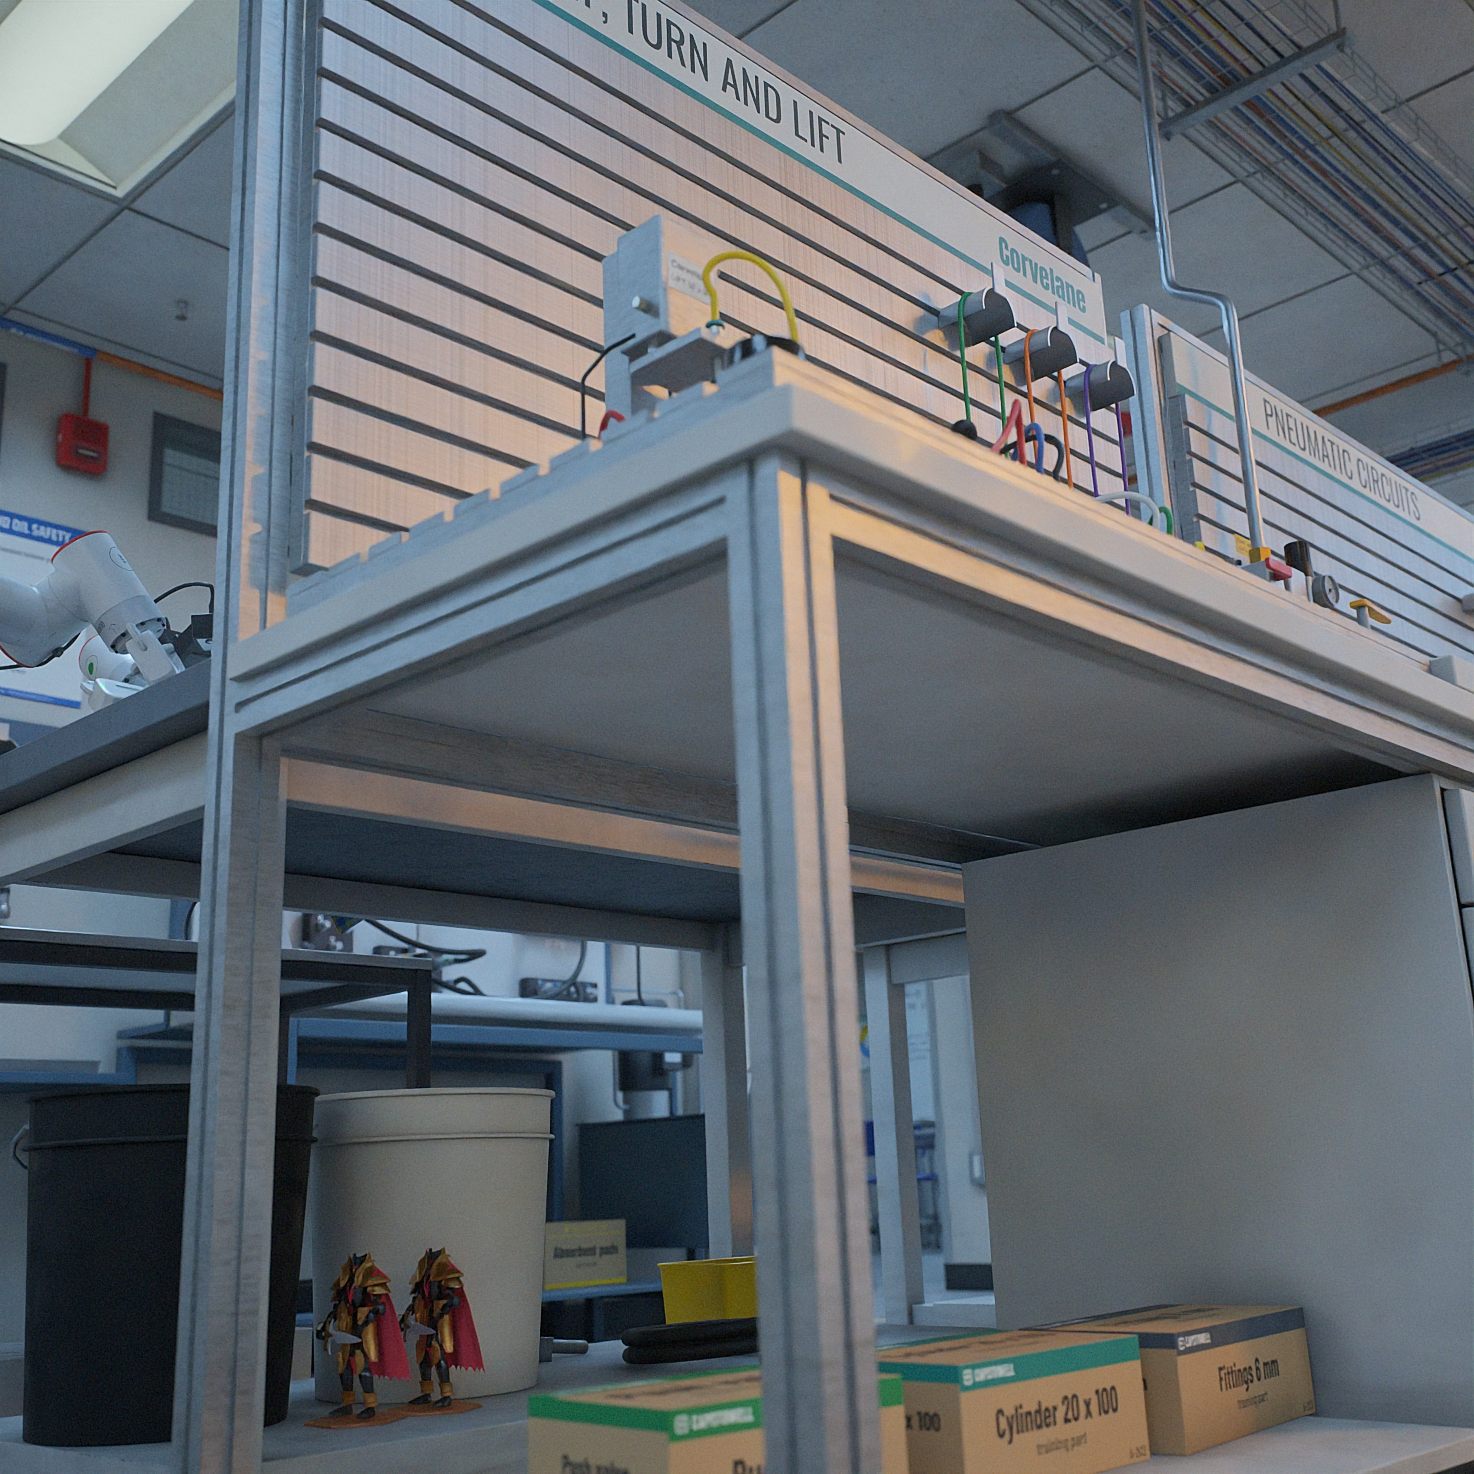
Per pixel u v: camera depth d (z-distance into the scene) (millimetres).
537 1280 1772
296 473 1364
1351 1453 1296
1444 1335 1468
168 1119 1505
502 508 1086
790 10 3309
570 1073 5188
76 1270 1481
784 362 936
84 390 4453
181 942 2218
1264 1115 1613
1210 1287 1623
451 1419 1518
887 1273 2825
